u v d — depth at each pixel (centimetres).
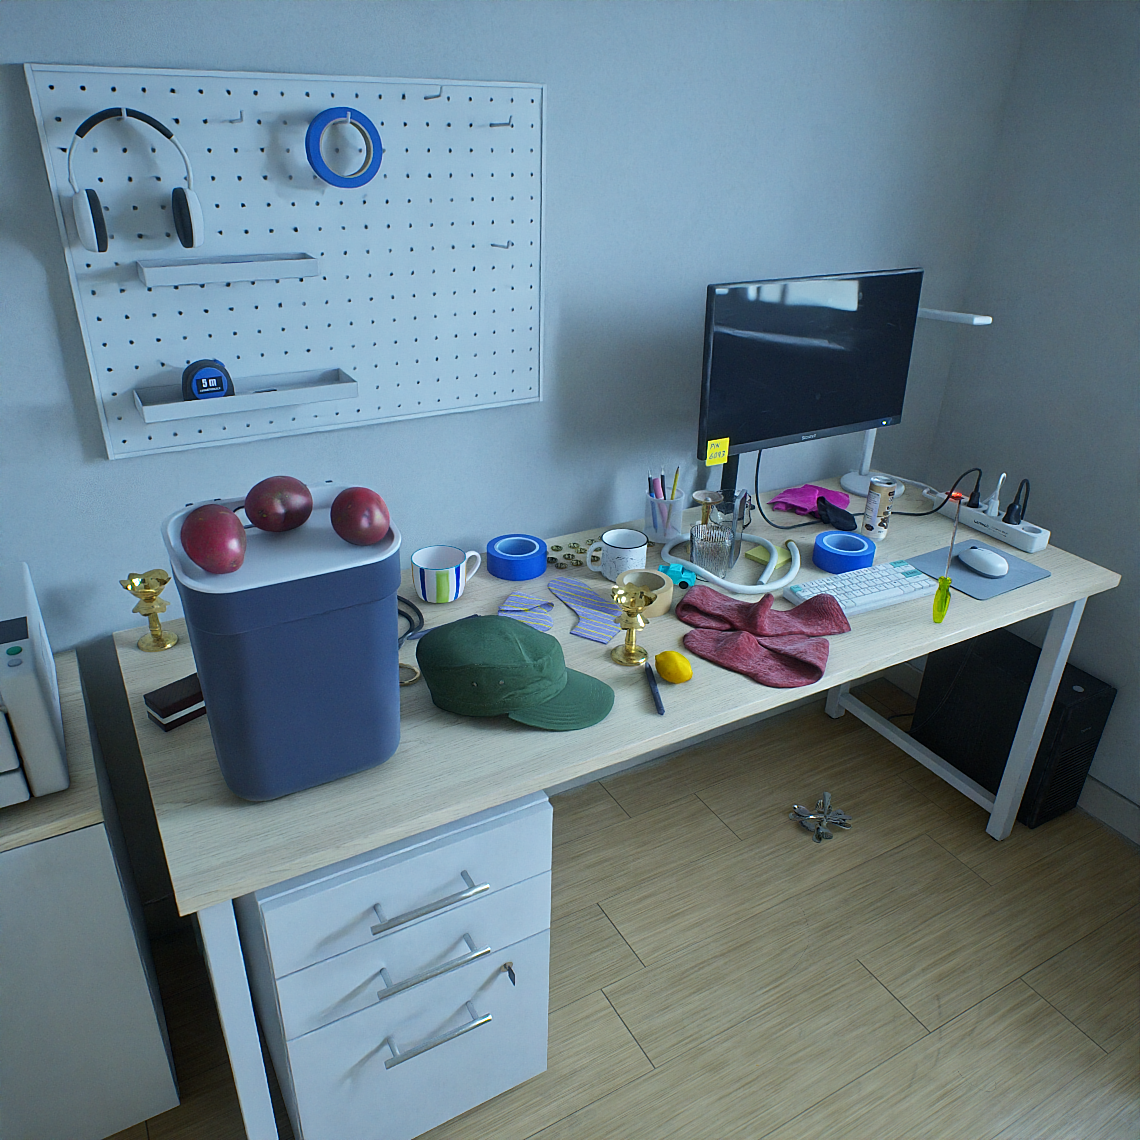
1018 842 219.5
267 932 116.7
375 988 130.9
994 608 171.2
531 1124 156.1
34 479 142.9
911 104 197.7
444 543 184.9
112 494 149.5
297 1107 133.2
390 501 175.0
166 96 128.7
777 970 185.2
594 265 175.8
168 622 159.1
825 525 203.3
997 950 191.0
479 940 137.8
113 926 130.5
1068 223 204.6
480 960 139.8
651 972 184.0
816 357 179.9
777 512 209.1
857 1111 159.6
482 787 123.0
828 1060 168.0
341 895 120.3
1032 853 216.4
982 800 220.8
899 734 241.5
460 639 135.0
